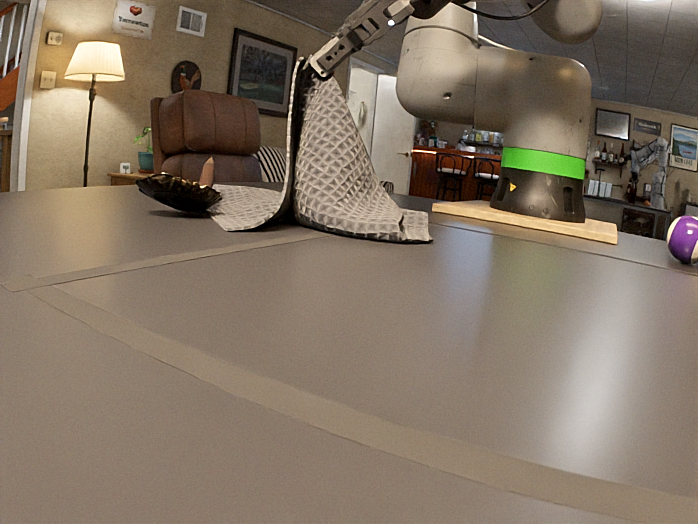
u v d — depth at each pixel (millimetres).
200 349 164
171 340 167
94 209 453
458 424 130
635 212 6434
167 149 2080
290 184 445
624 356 188
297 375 153
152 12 3431
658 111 6242
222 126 2162
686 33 2965
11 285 200
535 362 178
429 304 244
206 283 242
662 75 4404
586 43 4108
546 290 298
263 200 486
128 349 155
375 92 6729
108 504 82
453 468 108
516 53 701
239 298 224
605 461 110
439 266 338
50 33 2738
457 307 243
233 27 4210
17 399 111
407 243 420
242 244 345
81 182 3289
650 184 6332
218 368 151
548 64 677
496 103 706
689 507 86
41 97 2848
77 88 3074
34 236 308
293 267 294
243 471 101
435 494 98
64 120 3051
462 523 89
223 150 2204
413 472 107
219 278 254
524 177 712
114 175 3314
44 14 2673
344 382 151
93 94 2888
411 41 757
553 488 100
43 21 2685
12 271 222
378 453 114
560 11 508
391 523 88
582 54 4531
